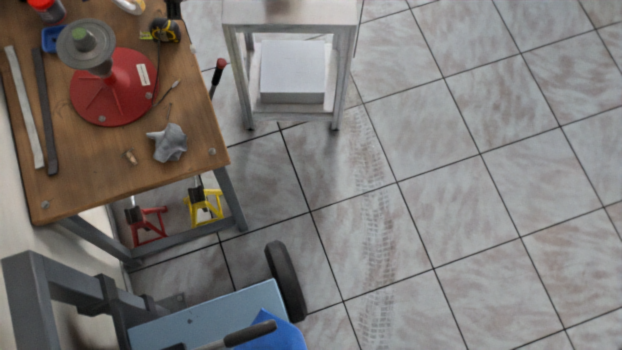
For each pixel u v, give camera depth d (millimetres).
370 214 2345
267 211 2345
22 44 1613
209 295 2234
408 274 2267
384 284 2253
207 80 2535
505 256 2294
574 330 2203
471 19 2650
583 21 2652
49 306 1073
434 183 2390
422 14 2656
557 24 2645
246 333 1313
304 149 2434
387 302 2231
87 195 1473
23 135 1524
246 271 2265
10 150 1485
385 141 2449
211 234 2312
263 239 2307
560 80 2552
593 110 2506
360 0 2678
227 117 2479
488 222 2338
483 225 2334
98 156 1507
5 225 1306
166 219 2330
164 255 2283
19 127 1532
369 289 2247
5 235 1288
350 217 2340
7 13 1646
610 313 2225
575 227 2335
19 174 1491
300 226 2326
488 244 2309
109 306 1395
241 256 2284
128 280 2224
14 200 1403
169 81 1580
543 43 2612
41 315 1034
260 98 2342
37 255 1097
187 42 1620
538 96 2525
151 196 2361
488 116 2491
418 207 2356
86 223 1697
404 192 2376
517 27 2638
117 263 2171
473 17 2654
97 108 1529
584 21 2652
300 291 1959
